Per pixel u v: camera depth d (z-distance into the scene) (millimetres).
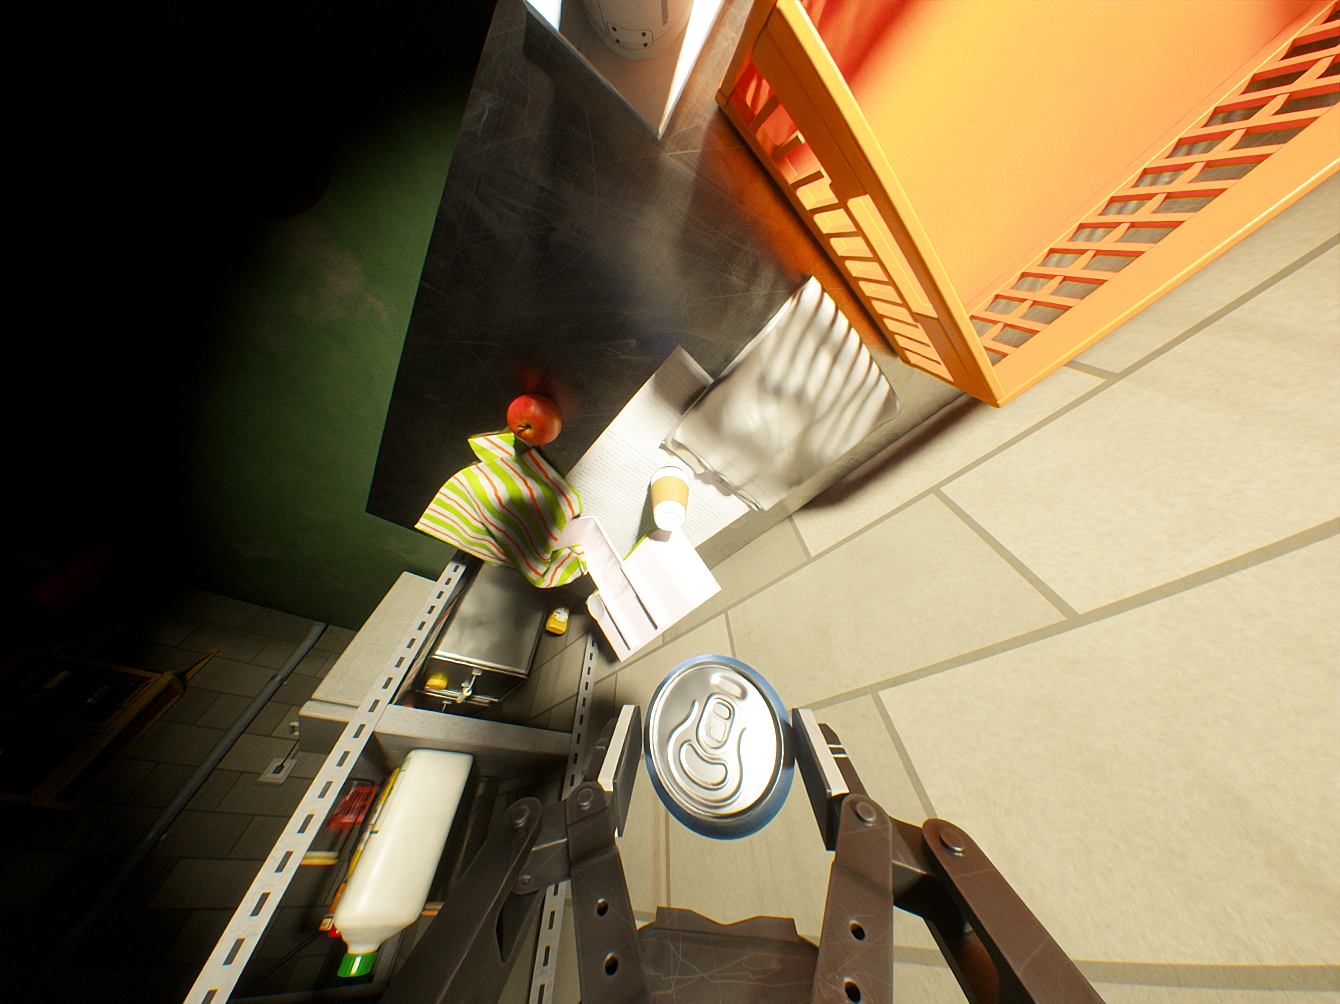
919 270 213
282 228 916
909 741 315
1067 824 221
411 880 506
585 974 53
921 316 262
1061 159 265
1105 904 193
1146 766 207
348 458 1475
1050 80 234
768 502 538
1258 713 184
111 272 955
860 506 489
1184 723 203
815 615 462
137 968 1298
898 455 479
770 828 373
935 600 356
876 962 52
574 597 1206
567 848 85
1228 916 161
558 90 244
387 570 2066
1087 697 242
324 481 1561
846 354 372
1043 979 50
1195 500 243
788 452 477
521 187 282
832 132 174
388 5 665
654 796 528
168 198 851
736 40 230
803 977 55
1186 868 178
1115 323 231
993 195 282
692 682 133
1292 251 253
